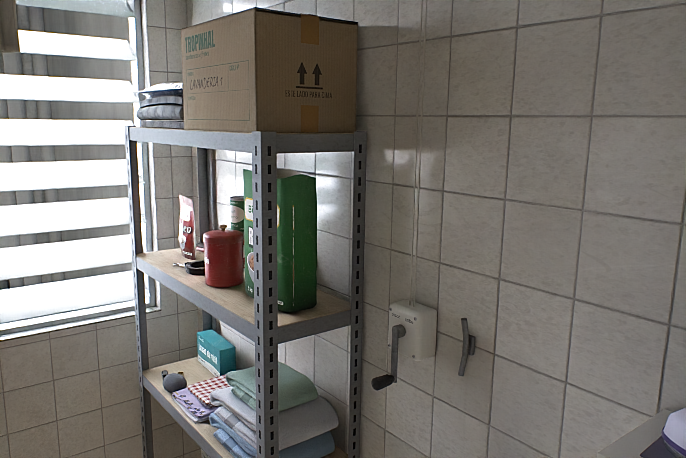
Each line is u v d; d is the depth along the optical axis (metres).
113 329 2.089
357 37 1.306
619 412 0.925
